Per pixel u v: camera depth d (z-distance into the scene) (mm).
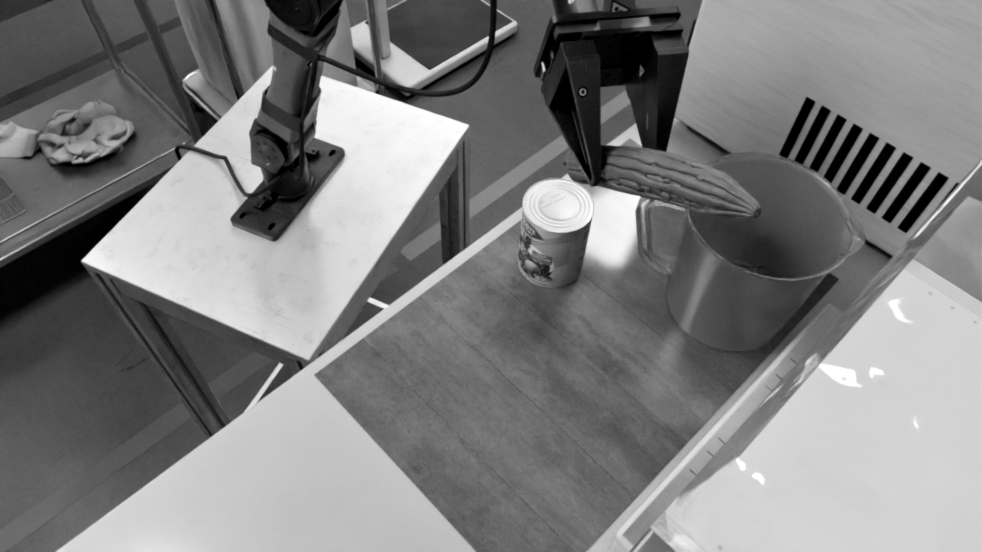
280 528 680
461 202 1260
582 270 859
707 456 652
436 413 749
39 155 1839
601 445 734
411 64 2364
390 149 1120
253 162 989
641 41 557
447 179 1156
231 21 1770
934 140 743
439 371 777
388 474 712
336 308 952
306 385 765
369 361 782
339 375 772
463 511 692
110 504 1581
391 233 1026
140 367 1772
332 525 683
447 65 2377
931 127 738
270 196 1043
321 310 949
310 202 1055
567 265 812
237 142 1120
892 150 782
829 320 739
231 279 974
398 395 760
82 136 1828
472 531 682
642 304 833
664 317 824
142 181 1799
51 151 1809
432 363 783
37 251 1963
